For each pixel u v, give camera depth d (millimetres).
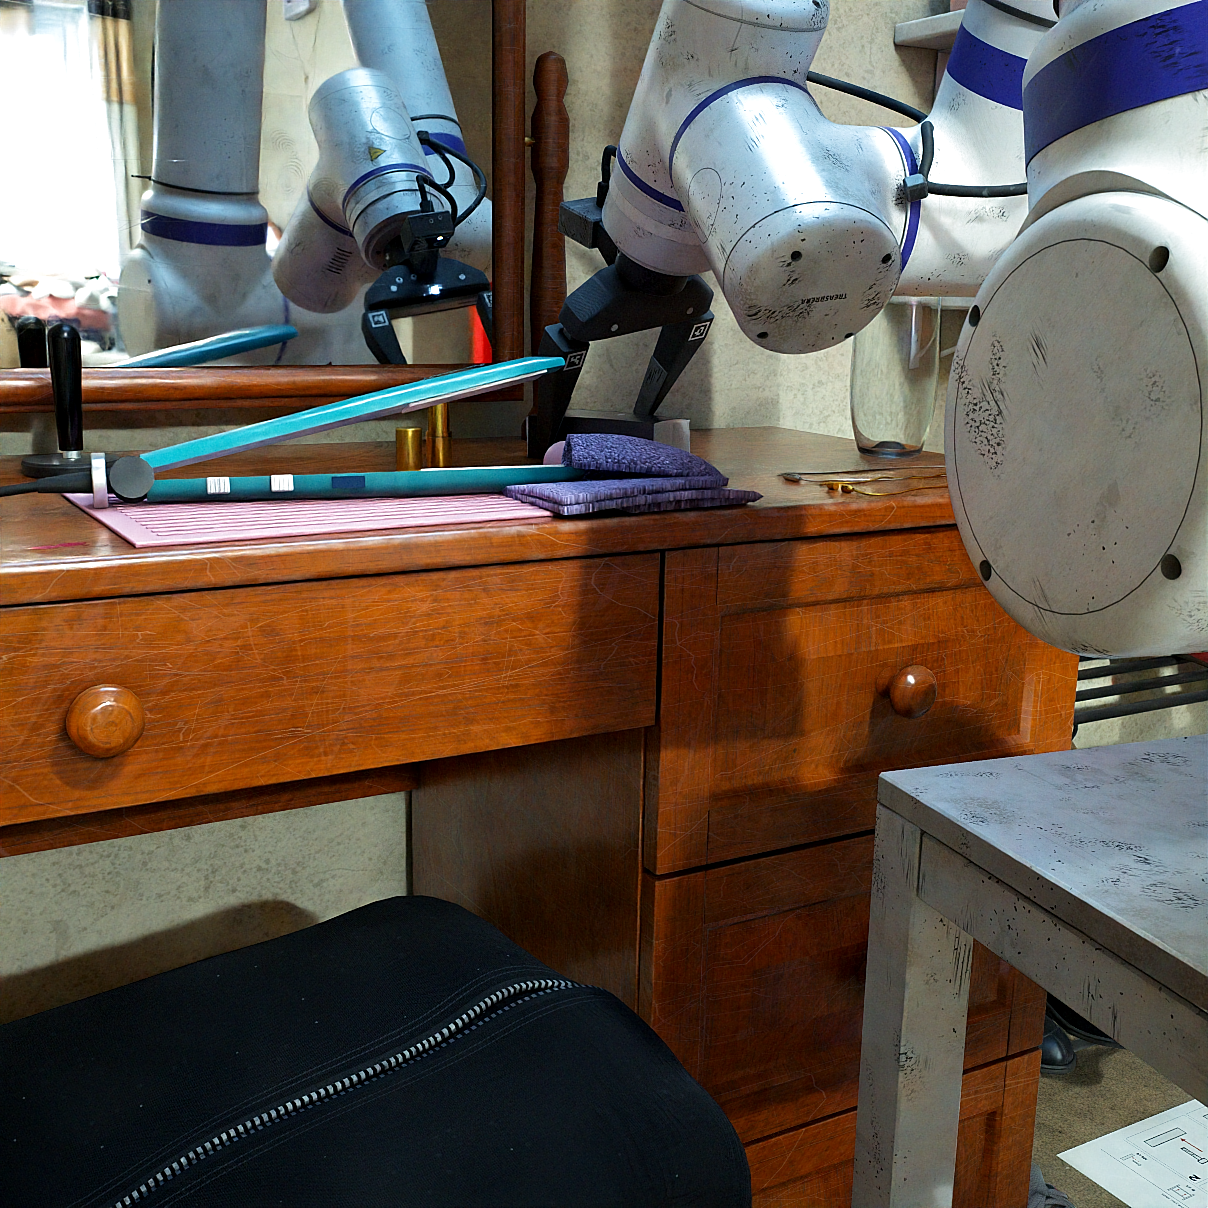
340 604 778
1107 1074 1654
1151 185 444
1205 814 666
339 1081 715
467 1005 758
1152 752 754
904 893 699
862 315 813
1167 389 428
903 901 700
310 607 770
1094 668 1601
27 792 717
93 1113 714
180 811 1192
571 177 1291
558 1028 729
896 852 704
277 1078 722
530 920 1103
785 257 763
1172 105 445
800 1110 1033
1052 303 475
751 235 776
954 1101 730
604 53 1282
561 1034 724
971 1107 1126
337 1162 645
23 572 685
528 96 1255
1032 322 486
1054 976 596
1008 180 824
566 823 1030
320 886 1314
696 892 943
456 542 793
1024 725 1074
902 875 700
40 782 719
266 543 745
